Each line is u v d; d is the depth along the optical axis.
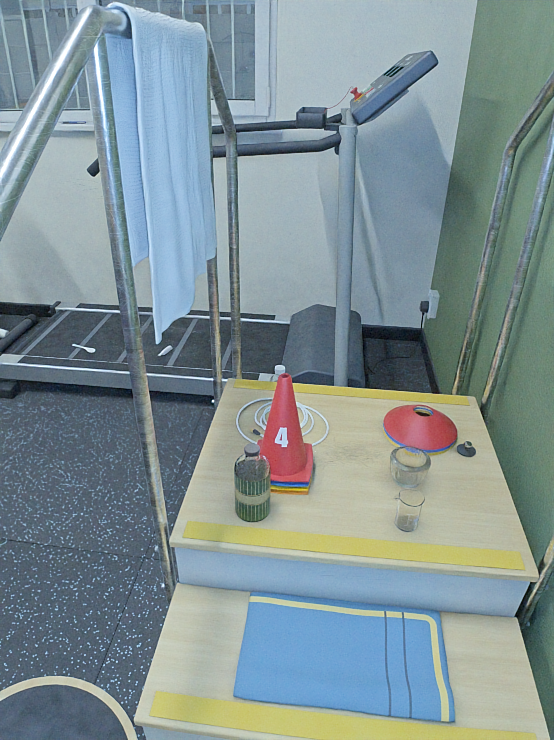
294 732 0.856
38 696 1.089
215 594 1.091
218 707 0.890
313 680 0.914
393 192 2.365
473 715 0.881
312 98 2.199
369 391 1.499
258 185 2.421
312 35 2.073
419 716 0.870
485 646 0.993
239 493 1.040
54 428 2.050
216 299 1.380
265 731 0.857
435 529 1.061
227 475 1.193
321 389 1.504
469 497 1.141
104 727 1.077
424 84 2.119
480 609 1.048
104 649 1.278
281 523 1.072
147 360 2.225
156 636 1.313
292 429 1.101
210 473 1.198
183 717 0.874
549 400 1.130
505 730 0.858
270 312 2.759
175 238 0.900
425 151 2.256
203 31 1.000
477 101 1.883
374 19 2.017
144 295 2.793
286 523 1.072
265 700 0.897
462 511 1.105
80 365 2.164
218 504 1.115
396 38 2.043
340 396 1.478
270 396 1.473
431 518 1.087
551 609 1.027
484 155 1.760
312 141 1.537
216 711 0.884
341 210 1.623
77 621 1.342
